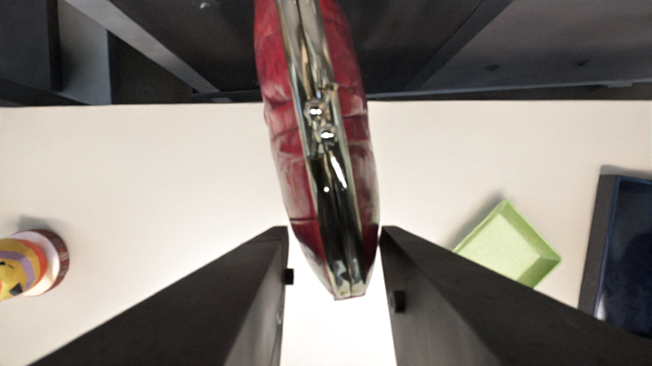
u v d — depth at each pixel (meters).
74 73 0.896
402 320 0.092
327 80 0.073
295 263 0.356
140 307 0.057
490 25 0.522
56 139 0.352
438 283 0.068
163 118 0.353
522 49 0.641
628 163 0.359
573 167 0.358
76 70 0.895
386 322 0.358
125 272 0.354
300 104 0.078
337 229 0.084
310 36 0.078
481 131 0.357
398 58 0.651
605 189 0.346
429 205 0.357
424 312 0.073
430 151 0.356
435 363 0.065
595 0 0.455
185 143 0.353
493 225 0.353
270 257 0.085
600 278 0.335
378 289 0.357
